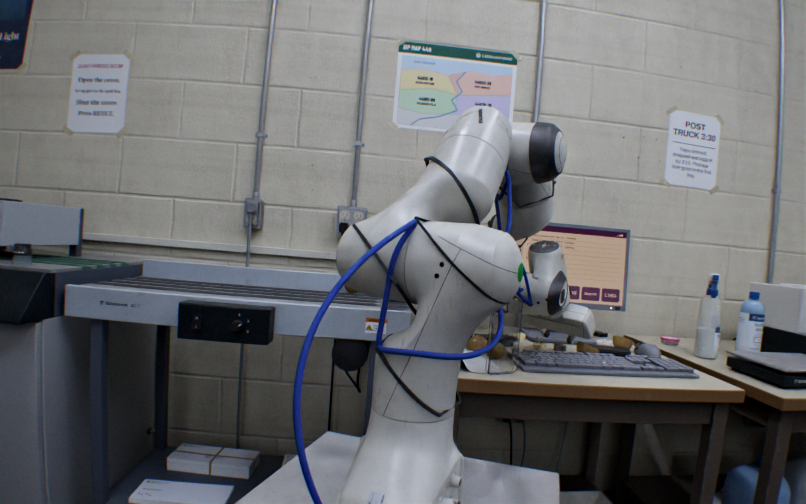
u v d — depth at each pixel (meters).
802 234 1.796
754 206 1.773
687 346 1.554
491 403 1.005
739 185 1.765
